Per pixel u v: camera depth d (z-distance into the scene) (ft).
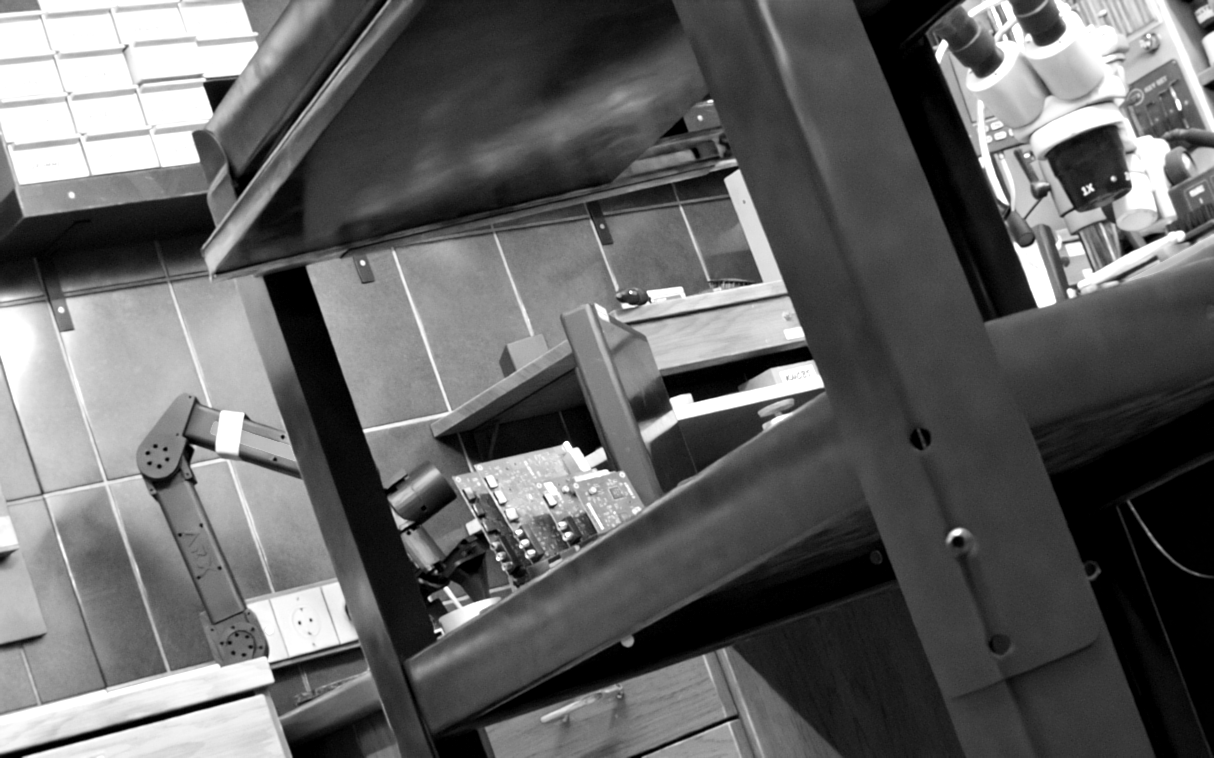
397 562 5.561
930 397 3.560
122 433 11.436
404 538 10.768
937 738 8.715
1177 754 6.127
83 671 10.890
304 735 9.847
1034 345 3.673
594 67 4.921
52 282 11.492
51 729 9.012
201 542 10.770
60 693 10.783
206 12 11.918
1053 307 3.712
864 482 3.672
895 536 3.634
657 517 4.238
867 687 8.608
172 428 10.813
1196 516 12.907
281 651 11.377
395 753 9.597
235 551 11.563
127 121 11.419
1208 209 6.816
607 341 10.177
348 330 12.403
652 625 5.741
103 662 10.949
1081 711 3.501
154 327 11.746
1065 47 7.912
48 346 11.369
